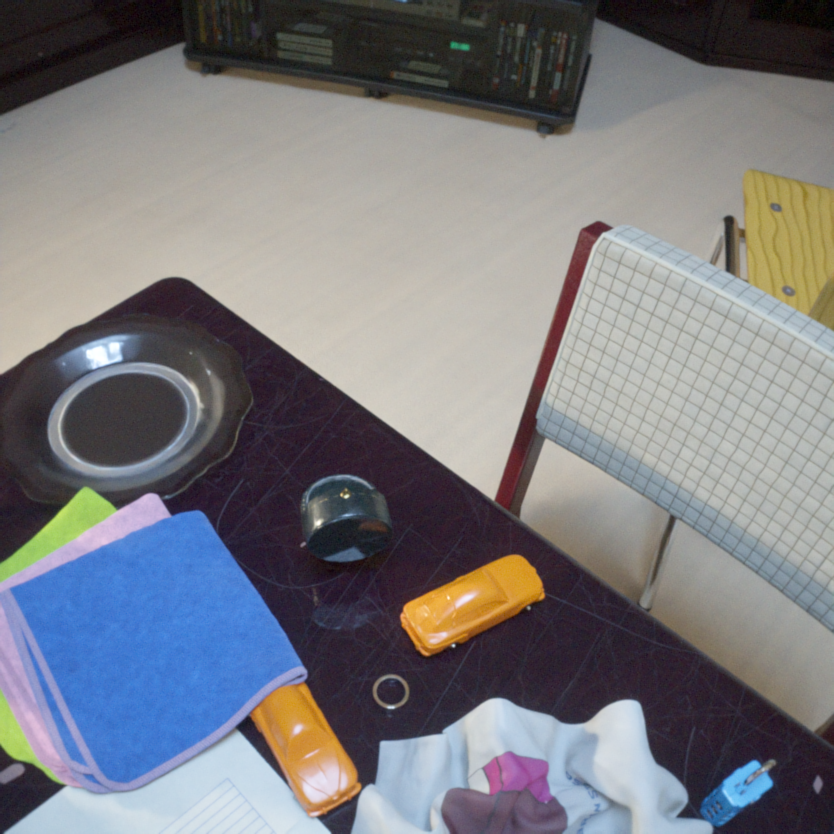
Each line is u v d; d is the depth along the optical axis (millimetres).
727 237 1117
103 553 549
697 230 1882
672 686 541
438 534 607
